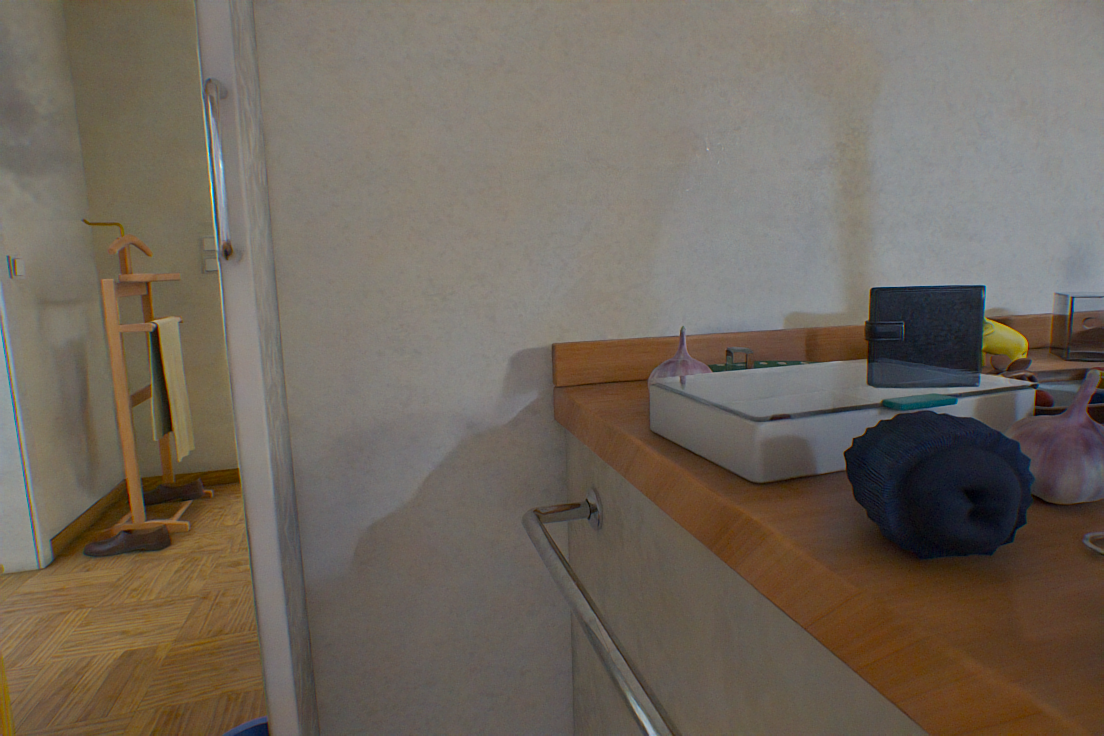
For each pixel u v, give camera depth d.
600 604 0.628
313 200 0.629
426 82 0.643
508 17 0.657
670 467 0.421
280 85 0.608
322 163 0.627
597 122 0.695
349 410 0.664
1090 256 0.913
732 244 0.757
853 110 0.778
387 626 0.704
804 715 0.315
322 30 0.612
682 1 0.704
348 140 0.631
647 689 0.342
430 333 0.676
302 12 0.605
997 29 0.820
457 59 0.649
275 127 0.612
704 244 0.748
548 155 0.686
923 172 0.817
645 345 0.709
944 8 0.795
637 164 0.714
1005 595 0.245
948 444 0.269
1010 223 0.866
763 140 0.751
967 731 0.208
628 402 0.606
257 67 0.592
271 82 0.606
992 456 0.262
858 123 0.782
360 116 0.631
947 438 0.267
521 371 0.708
